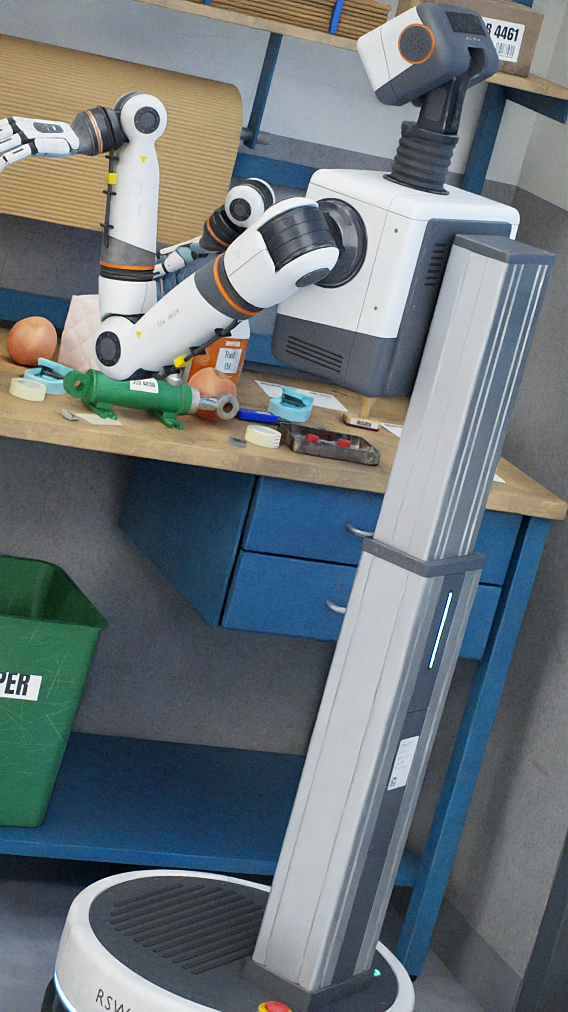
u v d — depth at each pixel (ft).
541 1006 14.450
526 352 11.842
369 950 12.568
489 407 11.739
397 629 11.807
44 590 14.690
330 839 12.088
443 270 11.669
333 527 13.857
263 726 16.344
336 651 11.999
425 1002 14.790
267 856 14.633
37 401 13.348
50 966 13.999
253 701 16.259
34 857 15.320
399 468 11.796
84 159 13.889
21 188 13.813
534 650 14.911
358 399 15.440
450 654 12.160
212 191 14.213
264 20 13.851
